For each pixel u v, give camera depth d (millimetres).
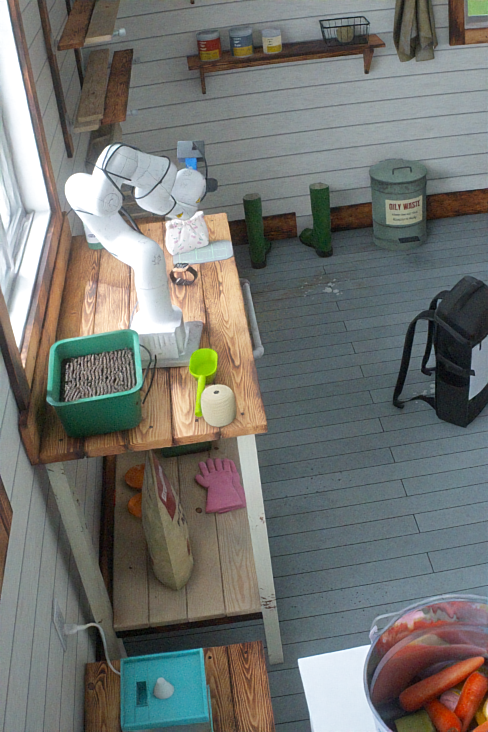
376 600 2603
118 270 2652
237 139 4352
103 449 1951
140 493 2715
